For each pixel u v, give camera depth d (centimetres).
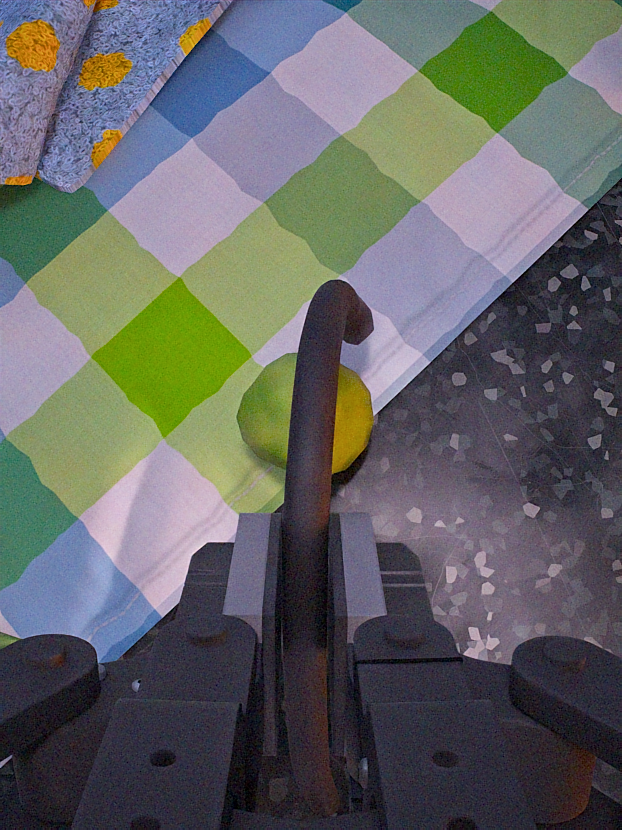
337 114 28.3
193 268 27.4
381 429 25.8
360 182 27.6
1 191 28.7
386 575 13.8
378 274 26.8
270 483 25.6
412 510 25.1
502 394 25.7
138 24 29.4
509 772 7.8
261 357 26.5
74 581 25.3
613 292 26.2
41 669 10.2
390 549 14.6
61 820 10.5
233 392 26.3
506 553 24.6
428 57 28.6
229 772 8.0
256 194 27.8
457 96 28.1
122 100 28.7
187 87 29.1
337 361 15.6
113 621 25.0
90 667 10.3
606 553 24.4
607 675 10.2
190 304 27.1
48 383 26.9
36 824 10.5
